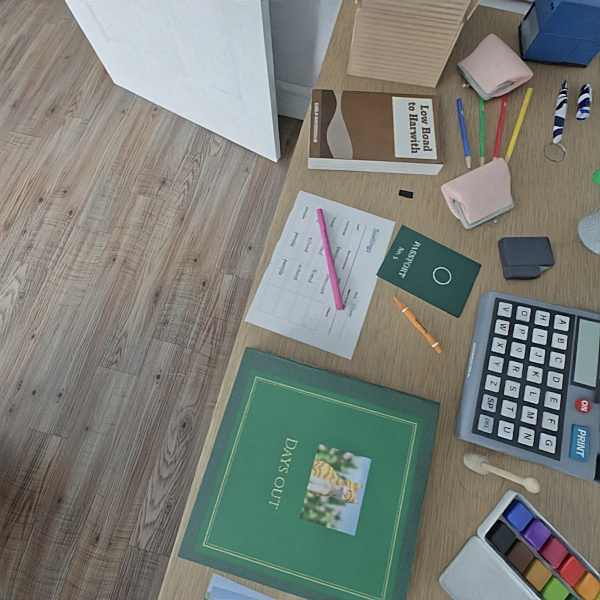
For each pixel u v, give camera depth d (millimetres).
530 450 352
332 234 461
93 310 1156
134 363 1113
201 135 1363
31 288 1170
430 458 362
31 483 1008
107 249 1218
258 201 1289
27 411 1062
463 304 436
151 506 1003
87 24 1150
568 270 459
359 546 337
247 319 426
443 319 434
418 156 471
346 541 338
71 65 1440
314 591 326
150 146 1342
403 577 332
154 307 1166
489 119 523
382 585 329
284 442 361
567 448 348
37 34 1484
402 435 367
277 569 330
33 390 1079
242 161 1335
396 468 358
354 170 488
